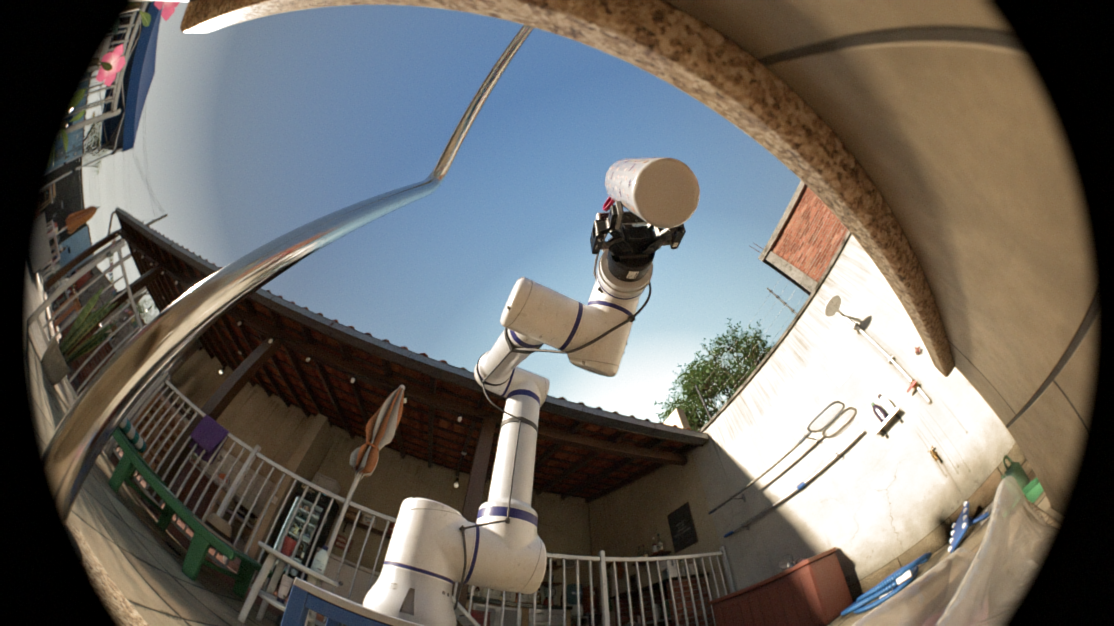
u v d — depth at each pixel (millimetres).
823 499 1633
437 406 2908
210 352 3687
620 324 552
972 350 95
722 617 1456
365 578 2473
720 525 2557
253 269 182
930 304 126
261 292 2245
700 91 94
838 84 51
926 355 1144
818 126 82
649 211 286
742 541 2191
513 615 2910
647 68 97
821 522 1540
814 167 95
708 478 3060
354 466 1672
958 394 794
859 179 91
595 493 5377
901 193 73
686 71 82
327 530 2976
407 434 4174
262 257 193
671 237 430
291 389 3703
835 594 913
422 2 74
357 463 1665
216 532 612
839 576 1043
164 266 1836
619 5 66
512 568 522
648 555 3336
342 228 316
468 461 4629
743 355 6103
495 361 786
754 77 76
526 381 1035
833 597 894
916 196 63
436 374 2721
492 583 499
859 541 1128
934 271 93
